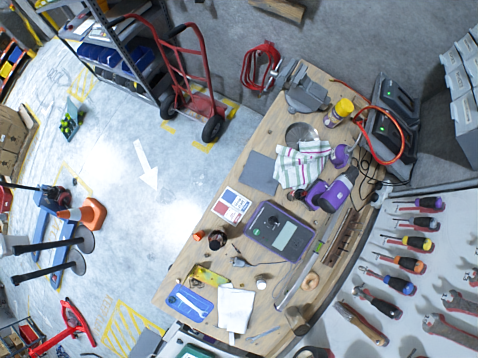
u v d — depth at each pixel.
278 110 0.783
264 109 1.611
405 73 0.504
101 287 1.495
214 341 1.232
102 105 1.767
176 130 1.713
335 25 0.546
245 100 1.640
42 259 1.504
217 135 1.704
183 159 1.675
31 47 2.078
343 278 0.623
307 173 0.719
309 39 0.706
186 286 0.685
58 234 1.562
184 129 1.713
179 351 0.615
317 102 0.696
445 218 0.268
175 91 1.560
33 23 1.311
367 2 0.348
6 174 1.426
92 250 1.537
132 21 0.818
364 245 0.622
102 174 1.658
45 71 1.929
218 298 0.667
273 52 0.878
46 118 1.773
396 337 0.215
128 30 0.804
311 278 0.662
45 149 1.706
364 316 0.364
